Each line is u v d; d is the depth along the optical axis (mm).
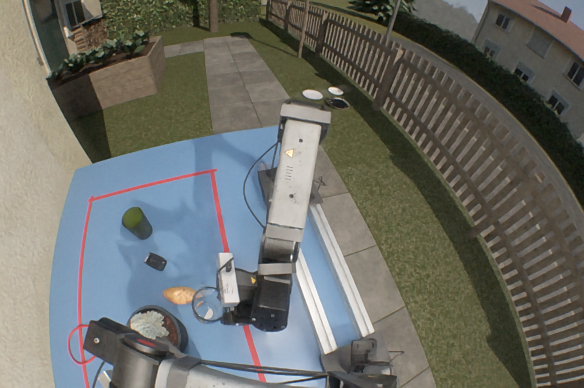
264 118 2257
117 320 491
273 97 2540
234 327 544
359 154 2085
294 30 4419
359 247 1508
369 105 2729
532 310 977
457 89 1529
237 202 779
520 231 1176
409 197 1835
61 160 724
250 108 2352
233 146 941
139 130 2028
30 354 281
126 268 589
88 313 477
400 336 1152
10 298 294
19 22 234
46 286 495
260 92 2592
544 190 918
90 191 732
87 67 2160
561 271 747
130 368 130
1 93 280
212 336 521
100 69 2035
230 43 3862
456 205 1858
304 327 562
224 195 790
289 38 4401
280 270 360
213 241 685
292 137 344
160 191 771
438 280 1393
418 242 1572
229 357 494
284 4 4385
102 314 488
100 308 497
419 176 2023
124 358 134
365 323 544
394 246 1539
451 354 1052
